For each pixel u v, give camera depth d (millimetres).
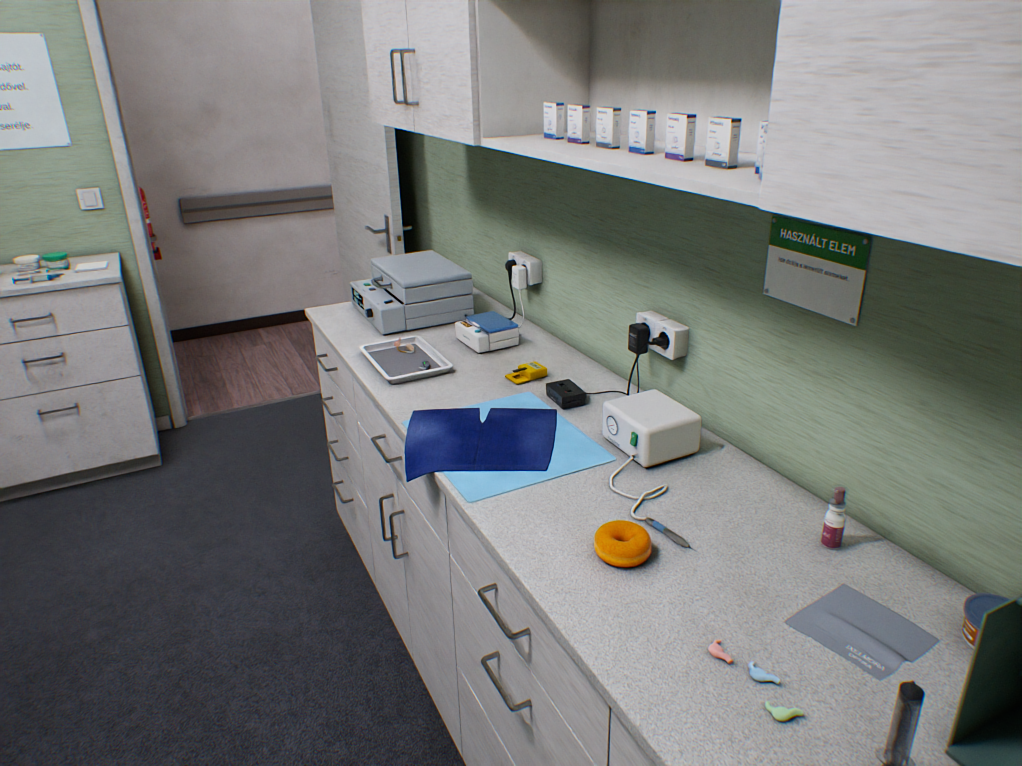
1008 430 1041
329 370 2247
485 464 1505
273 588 2528
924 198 754
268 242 4823
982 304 1039
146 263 3344
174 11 4177
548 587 1162
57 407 2986
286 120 4625
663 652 1032
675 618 1093
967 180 712
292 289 4996
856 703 946
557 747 1217
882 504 1257
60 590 2547
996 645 843
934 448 1149
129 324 3035
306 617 2393
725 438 1589
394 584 2117
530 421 1677
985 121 688
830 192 854
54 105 3009
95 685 2156
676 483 1432
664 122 1554
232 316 4880
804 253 1297
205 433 3591
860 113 800
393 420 1710
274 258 4874
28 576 2621
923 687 968
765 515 1328
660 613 1103
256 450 3423
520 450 1555
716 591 1145
